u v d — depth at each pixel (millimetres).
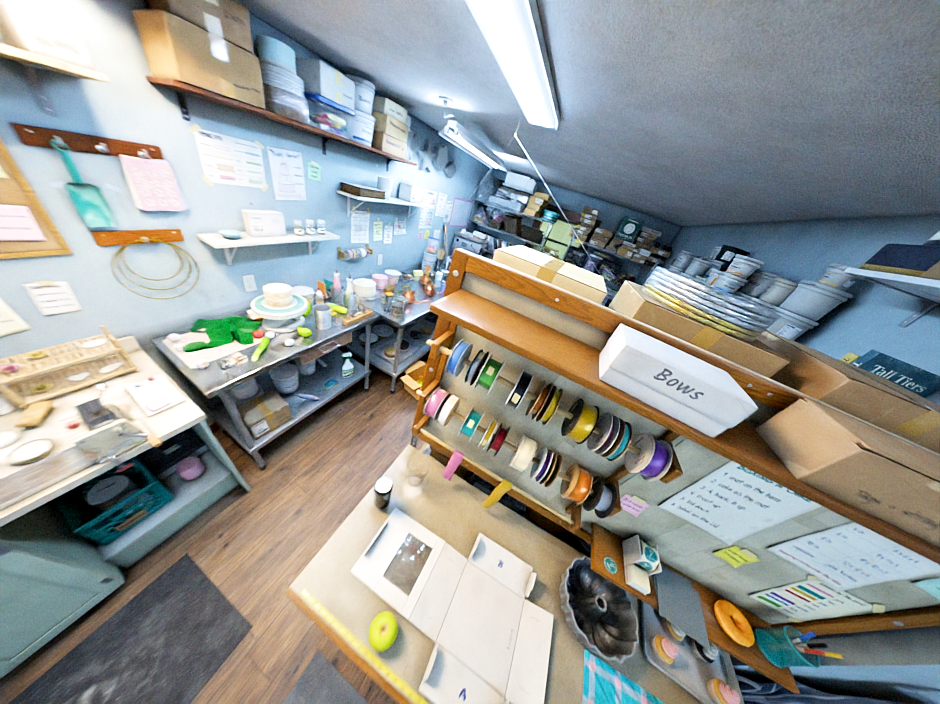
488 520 935
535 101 978
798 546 523
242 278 1454
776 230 1481
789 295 1092
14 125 633
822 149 692
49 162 719
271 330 1449
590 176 2220
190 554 1174
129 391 953
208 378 1081
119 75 757
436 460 1208
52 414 807
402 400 2480
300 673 974
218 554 1208
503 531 914
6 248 712
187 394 1454
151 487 1085
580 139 1387
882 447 299
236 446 1681
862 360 661
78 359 860
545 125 1208
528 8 544
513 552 861
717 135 846
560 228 3798
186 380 1416
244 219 1277
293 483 1599
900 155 585
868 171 699
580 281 629
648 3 466
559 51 705
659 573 712
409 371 2542
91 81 716
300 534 1386
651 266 3136
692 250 2518
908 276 605
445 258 3860
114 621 928
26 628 721
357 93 1357
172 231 1070
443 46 861
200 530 1263
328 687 962
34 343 850
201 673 895
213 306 1379
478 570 789
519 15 547
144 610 978
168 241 1073
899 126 507
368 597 668
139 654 883
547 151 1874
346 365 2065
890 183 708
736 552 609
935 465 299
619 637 699
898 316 752
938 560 290
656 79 682
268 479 1574
